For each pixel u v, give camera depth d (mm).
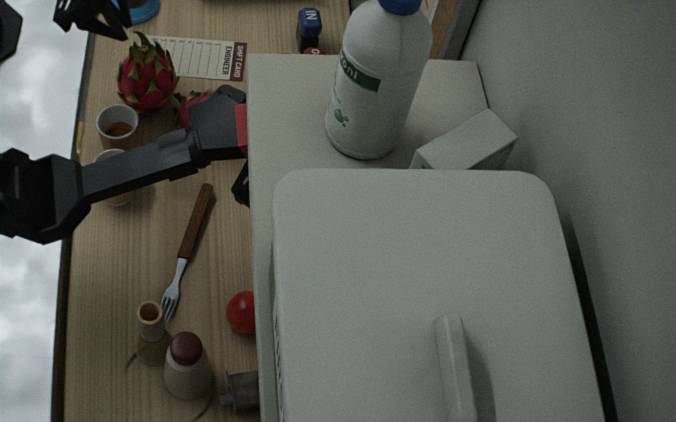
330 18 1396
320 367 475
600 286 542
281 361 480
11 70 1353
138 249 1111
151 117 1230
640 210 490
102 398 992
